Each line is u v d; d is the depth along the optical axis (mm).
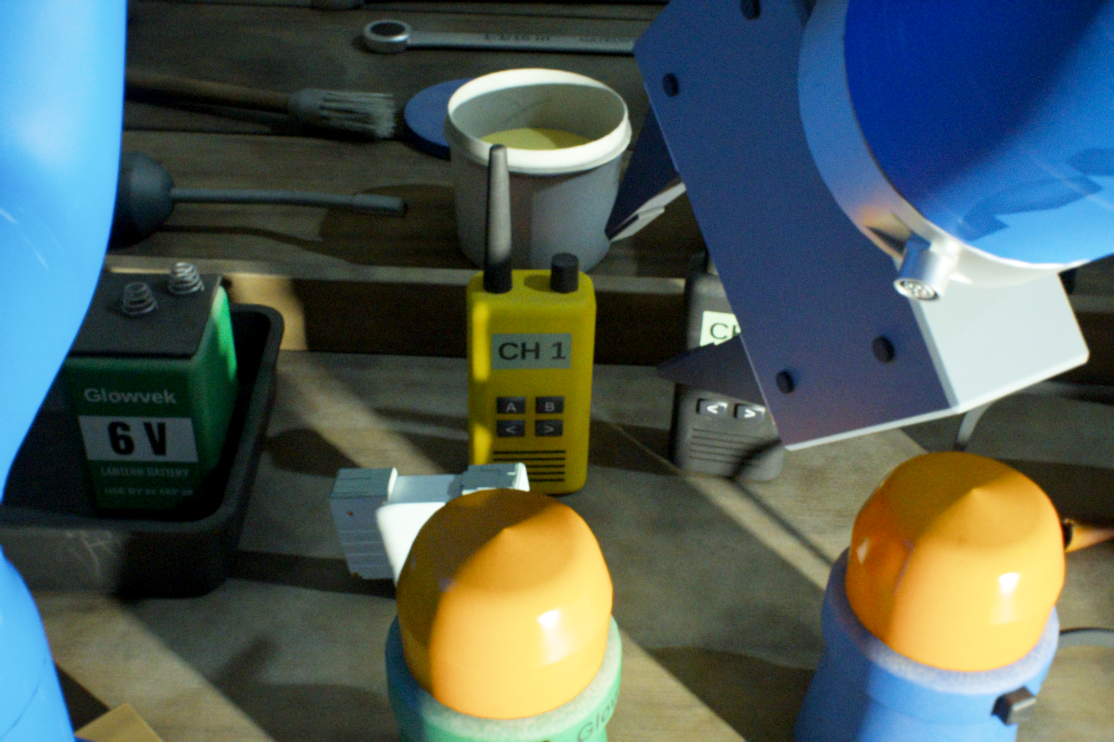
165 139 1095
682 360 456
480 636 447
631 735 577
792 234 337
